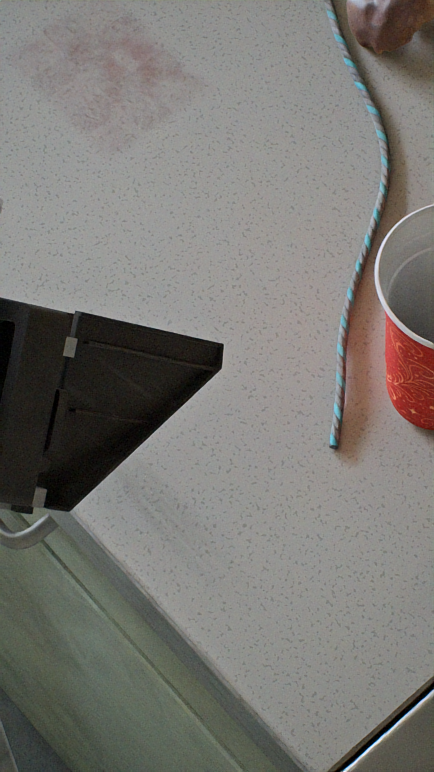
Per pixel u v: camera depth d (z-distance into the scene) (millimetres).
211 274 957
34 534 1009
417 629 867
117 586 912
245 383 928
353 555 885
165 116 1004
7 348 688
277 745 846
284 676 857
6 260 961
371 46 1019
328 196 980
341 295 952
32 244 966
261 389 926
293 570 881
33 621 1308
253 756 996
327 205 977
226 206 977
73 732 1488
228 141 996
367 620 869
